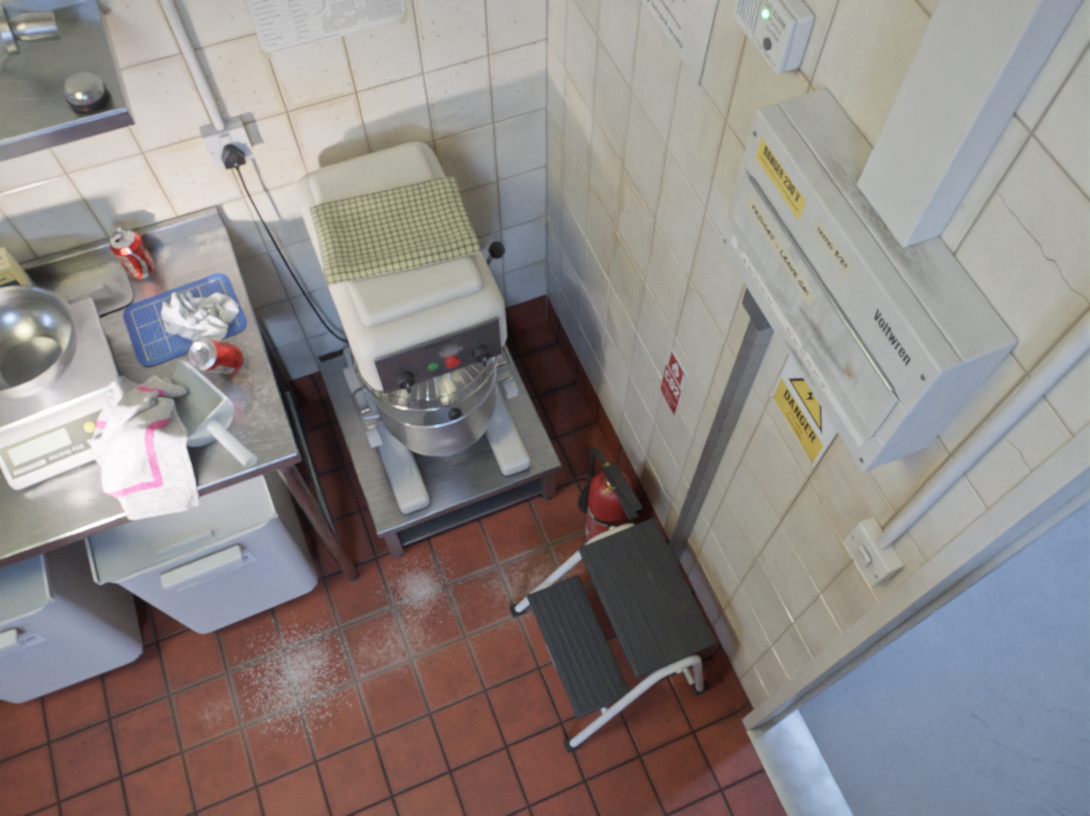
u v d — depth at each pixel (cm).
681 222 169.8
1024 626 262.9
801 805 239.8
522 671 255.0
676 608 218.0
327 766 242.9
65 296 201.5
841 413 116.4
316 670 254.3
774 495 173.3
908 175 95.6
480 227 252.5
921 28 93.5
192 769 242.1
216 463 184.1
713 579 229.9
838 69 108.9
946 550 122.9
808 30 110.6
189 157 194.2
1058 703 253.2
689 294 178.5
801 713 250.9
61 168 184.2
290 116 195.7
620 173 191.3
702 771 243.8
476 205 244.0
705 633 215.2
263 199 212.4
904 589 137.6
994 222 93.3
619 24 165.0
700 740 247.3
